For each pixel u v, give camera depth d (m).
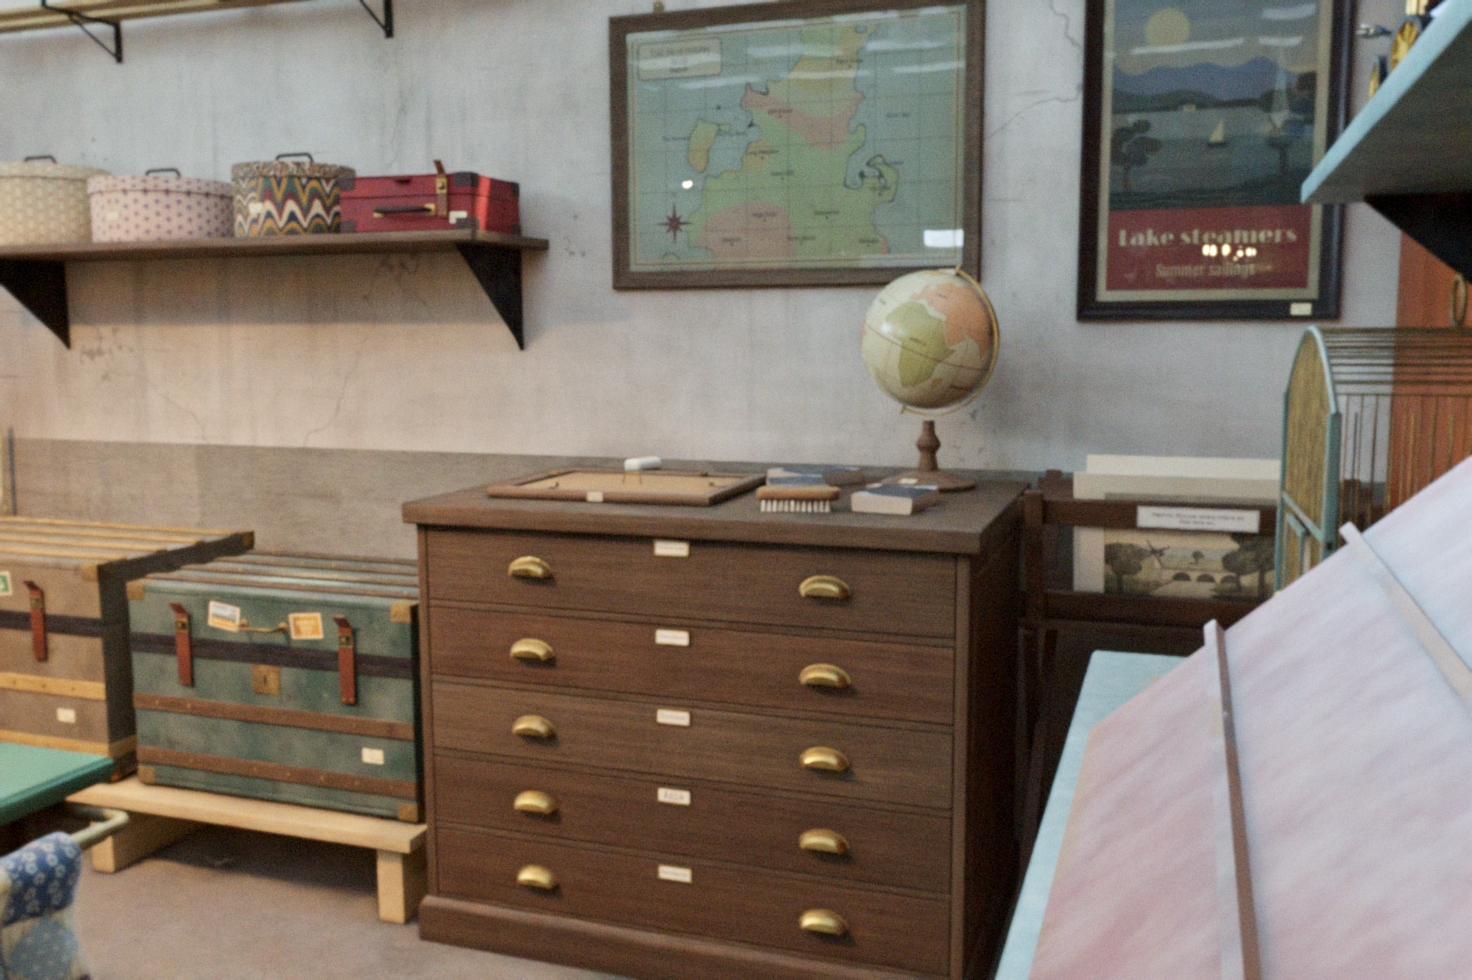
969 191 2.712
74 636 2.834
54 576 2.834
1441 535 0.267
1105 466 2.595
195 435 3.496
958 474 2.803
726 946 2.330
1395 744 0.189
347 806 2.660
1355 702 0.217
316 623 2.632
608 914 2.409
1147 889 0.210
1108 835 0.250
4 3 3.547
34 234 3.197
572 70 3.000
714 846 2.317
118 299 3.532
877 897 2.222
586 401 3.086
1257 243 2.543
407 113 3.161
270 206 2.952
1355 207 2.483
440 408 3.226
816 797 2.240
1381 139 0.903
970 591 2.113
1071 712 2.780
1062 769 1.127
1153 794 0.253
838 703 2.206
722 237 2.915
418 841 2.575
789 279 2.861
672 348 2.996
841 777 2.219
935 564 2.120
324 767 2.668
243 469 3.455
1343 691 0.226
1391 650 0.227
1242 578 2.278
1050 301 2.696
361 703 2.618
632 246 2.994
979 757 2.281
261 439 3.423
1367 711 0.209
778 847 2.275
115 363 3.561
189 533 3.218
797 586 2.206
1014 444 2.755
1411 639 0.224
